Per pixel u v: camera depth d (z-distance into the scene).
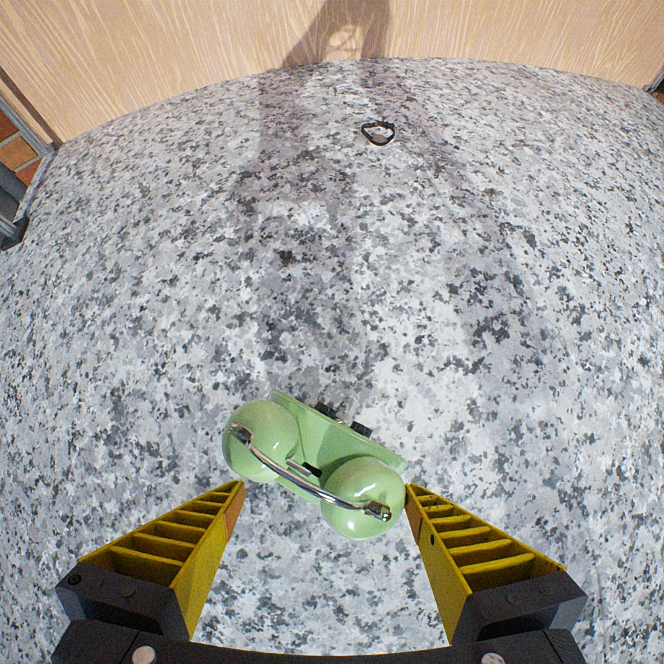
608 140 0.419
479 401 0.273
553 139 0.410
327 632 0.204
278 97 0.464
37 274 0.361
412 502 0.134
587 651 0.167
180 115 0.470
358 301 0.314
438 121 0.420
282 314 0.313
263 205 0.365
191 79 0.485
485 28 0.448
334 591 0.219
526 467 0.247
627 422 0.249
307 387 0.286
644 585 0.182
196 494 0.254
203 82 0.500
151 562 0.079
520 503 0.235
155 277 0.339
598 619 0.179
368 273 0.324
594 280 0.311
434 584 0.093
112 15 0.315
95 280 0.345
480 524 0.108
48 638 0.187
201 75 0.484
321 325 0.307
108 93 0.446
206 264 0.339
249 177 0.386
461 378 0.281
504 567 0.080
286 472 0.110
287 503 0.250
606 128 0.435
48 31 0.290
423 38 0.477
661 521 0.204
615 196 0.363
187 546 0.090
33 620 0.193
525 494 0.238
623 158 0.400
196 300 0.324
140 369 0.299
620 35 0.408
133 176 0.414
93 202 0.403
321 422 0.161
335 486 0.135
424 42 0.486
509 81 0.485
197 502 0.124
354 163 0.385
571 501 0.229
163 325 0.316
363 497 0.129
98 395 0.291
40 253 0.376
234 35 0.423
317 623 0.208
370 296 0.315
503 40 0.472
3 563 0.215
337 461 0.156
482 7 0.404
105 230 0.376
